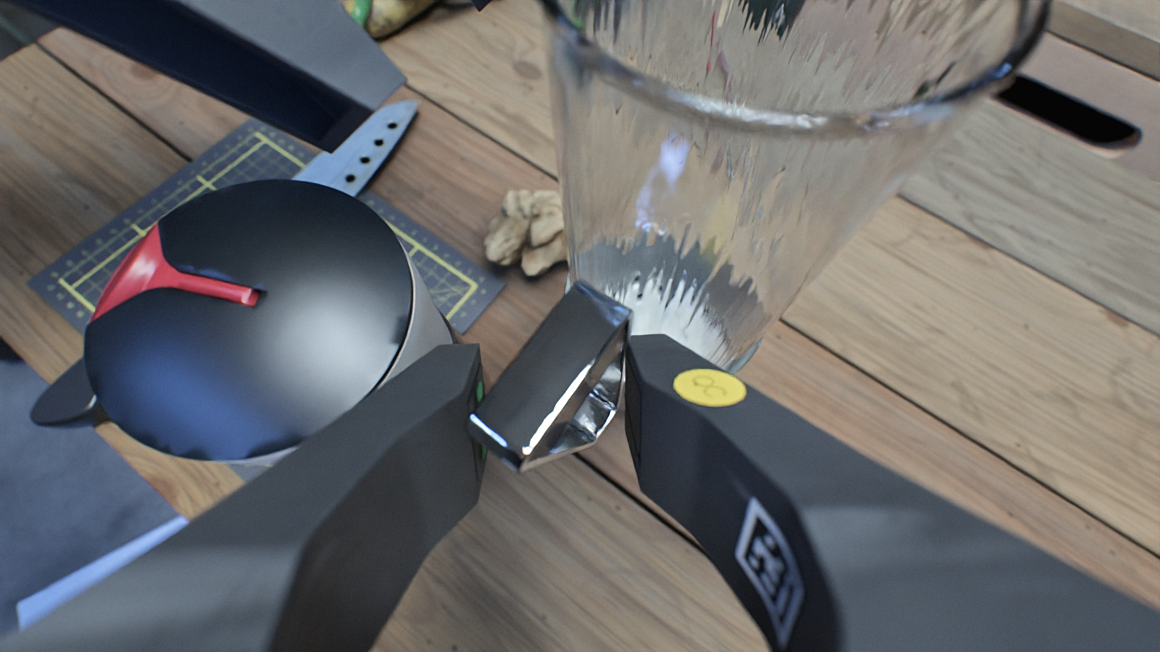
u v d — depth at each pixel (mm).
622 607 230
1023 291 316
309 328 84
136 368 80
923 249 325
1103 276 324
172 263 86
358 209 97
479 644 221
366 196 314
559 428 132
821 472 57
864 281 312
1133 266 329
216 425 78
